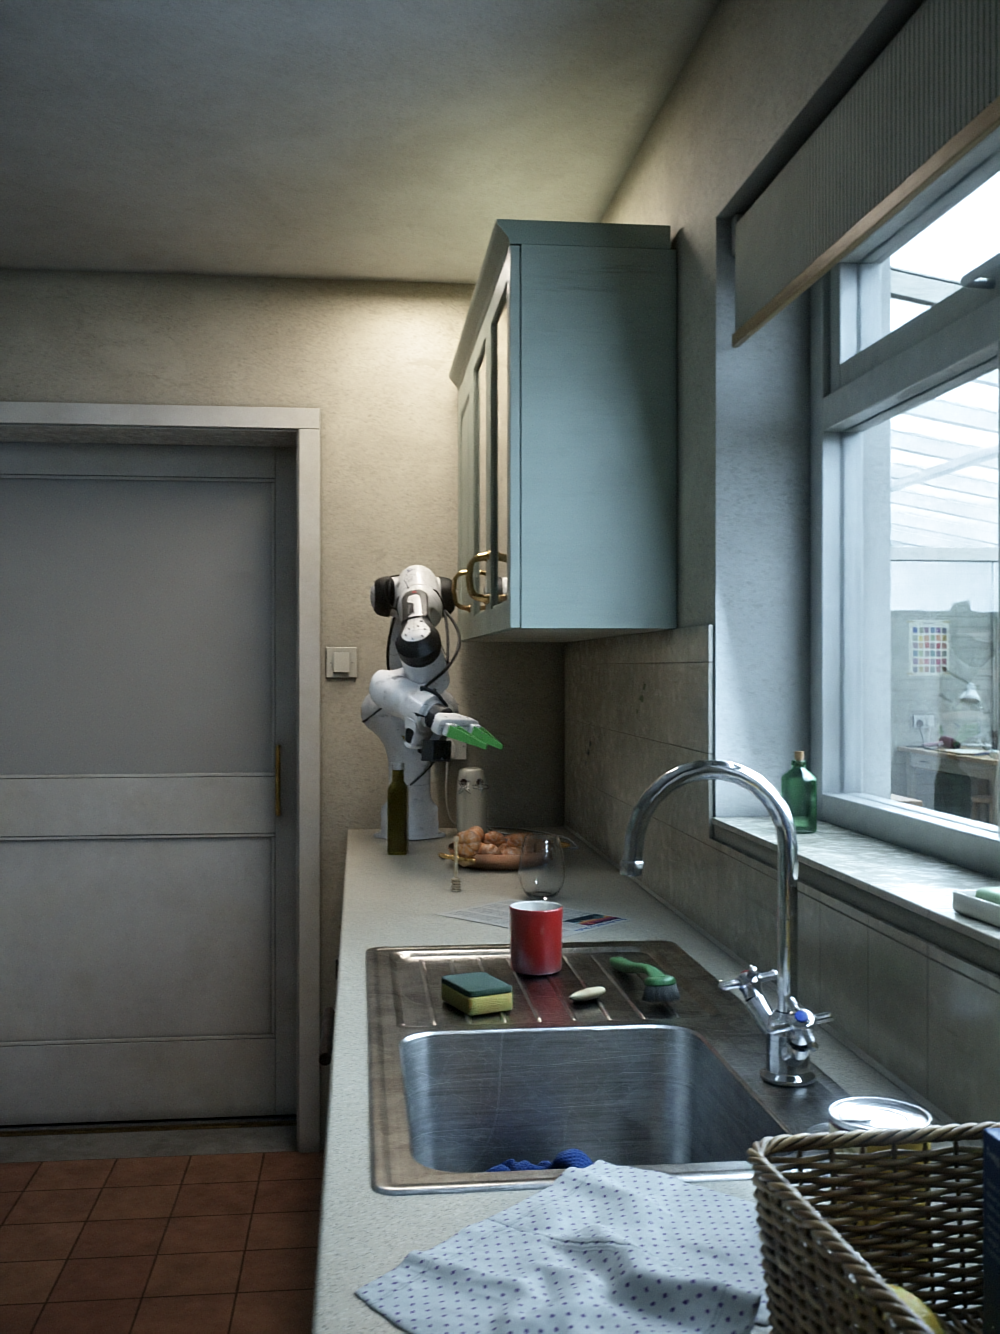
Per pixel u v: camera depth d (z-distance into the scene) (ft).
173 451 12.409
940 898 4.420
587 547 7.604
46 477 12.289
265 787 12.505
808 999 5.352
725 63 6.668
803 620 6.901
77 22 7.024
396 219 10.111
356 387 11.694
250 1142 11.880
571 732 11.343
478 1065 5.083
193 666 12.481
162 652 12.449
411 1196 3.515
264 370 11.604
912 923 4.413
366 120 8.282
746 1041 4.946
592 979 6.015
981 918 3.995
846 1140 2.829
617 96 7.934
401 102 8.018
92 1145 11.806
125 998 12.398
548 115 8.207
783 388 6.888
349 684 11.688
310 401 11.649
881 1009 4.603
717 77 6.817
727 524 6.855
